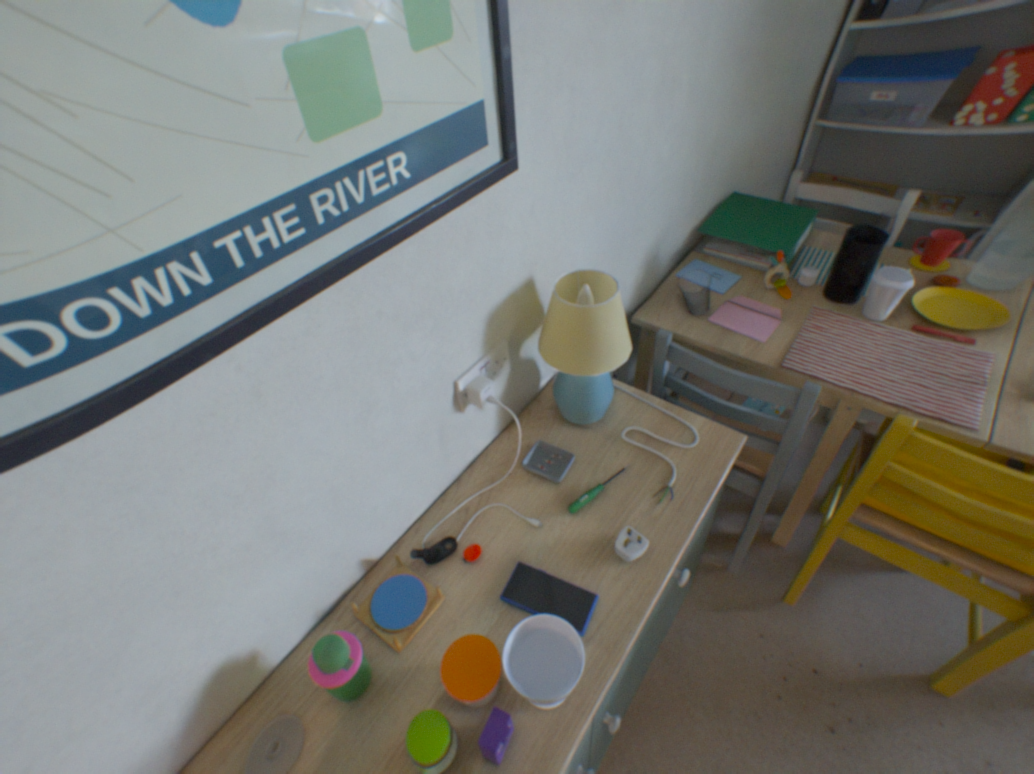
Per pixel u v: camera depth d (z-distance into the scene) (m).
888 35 2.452
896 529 1.378
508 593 0.939
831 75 2.405
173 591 0.671
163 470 0.598
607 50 0.991
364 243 0.684
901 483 1.212
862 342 1.448
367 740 0.804
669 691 1.541
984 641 1.388
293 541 0.807
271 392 0.674
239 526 0.713
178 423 0.591
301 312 0.666
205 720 0.809
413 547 1.021
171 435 0.590
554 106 0.925
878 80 2.315
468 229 0.862
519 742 0.791
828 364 1.393
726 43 1.427
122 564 0.607
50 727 0.641
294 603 0.863
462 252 0.871
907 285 1.424
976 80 2.410
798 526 1.886
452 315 0.912
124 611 0.634
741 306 1.590
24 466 0.505
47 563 0.554
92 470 0.543
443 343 0.921
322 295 0.681
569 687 0.769
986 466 1.063
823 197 1.933
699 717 1.494
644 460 1.138
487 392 1.019
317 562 0.871
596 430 1.202
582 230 1.173
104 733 0.692
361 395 0.806
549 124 0.933
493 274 0.964
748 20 1.489
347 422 0.804
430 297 0.849
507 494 1.094
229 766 0.803
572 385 1.140
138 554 0.616
